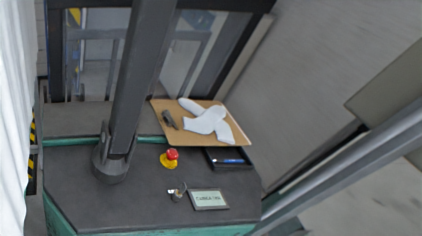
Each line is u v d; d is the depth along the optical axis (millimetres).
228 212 480
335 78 988
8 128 360
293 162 1240
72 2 441
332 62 994
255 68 1455
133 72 307
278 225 588
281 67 1265
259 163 1491
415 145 310
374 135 344
